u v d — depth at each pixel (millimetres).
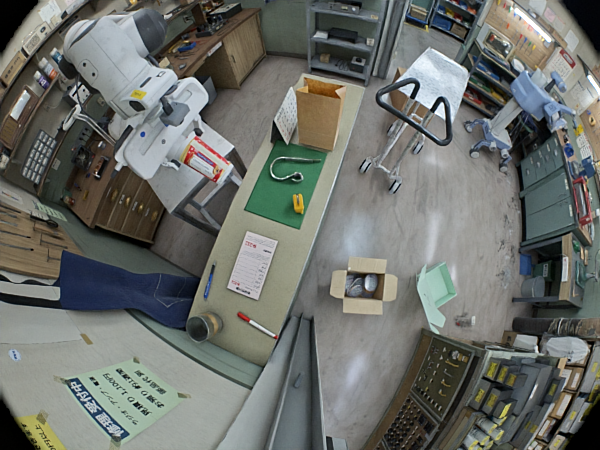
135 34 169
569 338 442
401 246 1537
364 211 1619
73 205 947
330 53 1948
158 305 572
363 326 1408
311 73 2053
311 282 1508
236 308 610
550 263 1090
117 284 433
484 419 444
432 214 1586
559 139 823
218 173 384
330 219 1616
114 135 485
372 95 1932
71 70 219
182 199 790
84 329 263
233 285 622
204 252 1598
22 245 234
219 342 584
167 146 308
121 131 490
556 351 540
